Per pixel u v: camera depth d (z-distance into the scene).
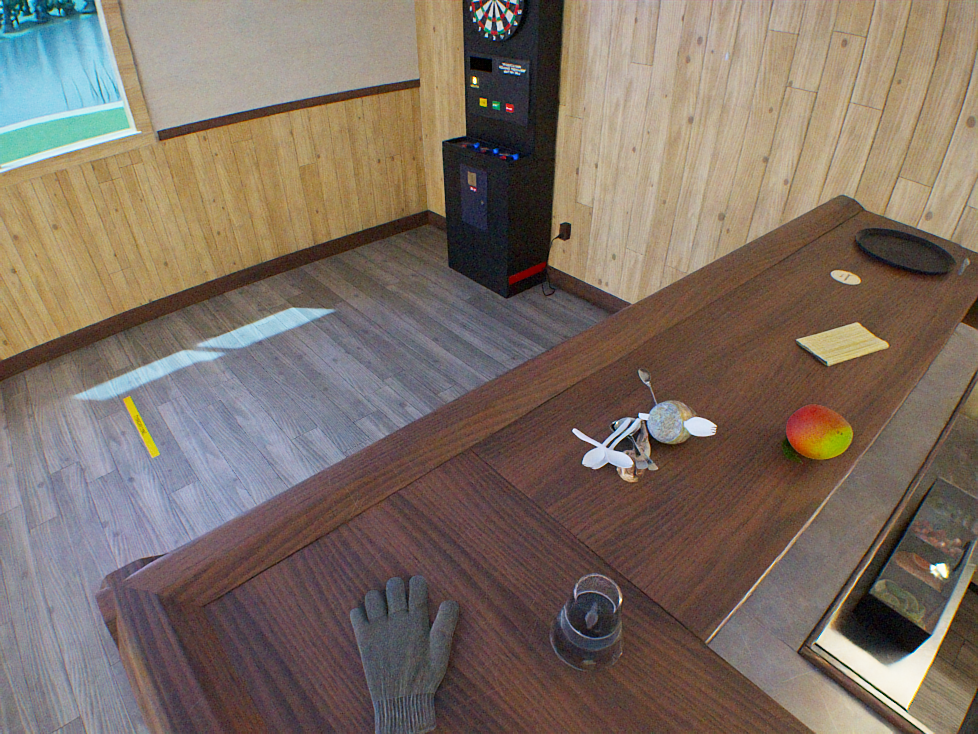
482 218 3.527
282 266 4.033
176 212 3.366
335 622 0.847
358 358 3.214
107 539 2.235
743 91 2.346
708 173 2.669
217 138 3.301
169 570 0.879
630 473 1.060
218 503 2.392
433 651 0.798
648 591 0.883
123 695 1.738
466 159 3.397
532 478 1.071
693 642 0.814
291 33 3.248
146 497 2.415
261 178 3.618
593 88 2.932
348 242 4.297
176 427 2.772
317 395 2.957
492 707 0.748
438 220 4.586
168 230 3.389
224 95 3.193
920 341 1.430
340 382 3.042
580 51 2.878
